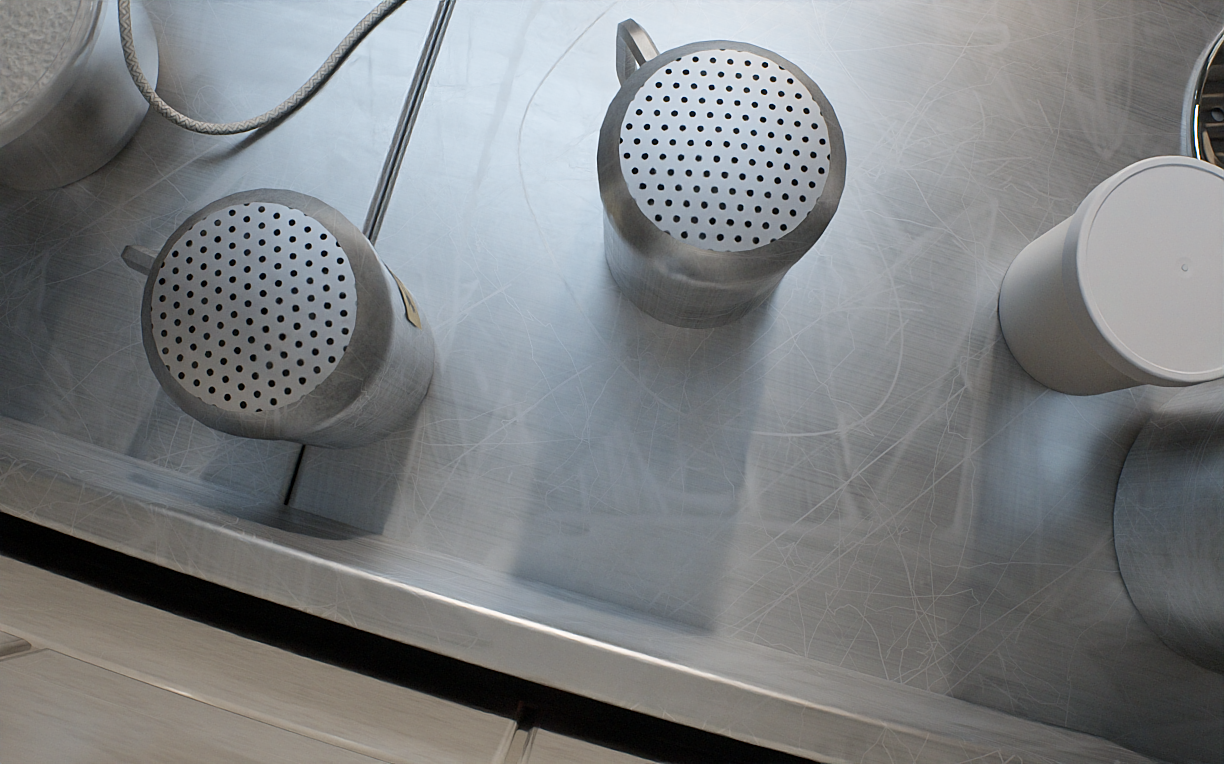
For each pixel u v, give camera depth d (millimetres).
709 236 308
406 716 260
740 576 406
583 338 415
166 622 279
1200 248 334
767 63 332
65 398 411
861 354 415
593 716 328
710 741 339
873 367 414
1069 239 341
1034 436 412
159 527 287
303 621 342
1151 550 376
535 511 408
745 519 408
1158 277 333
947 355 415
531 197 420
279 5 427
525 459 410
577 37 427
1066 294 343
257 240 306
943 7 429
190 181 420
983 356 415
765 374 414
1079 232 335
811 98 313
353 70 425
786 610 405
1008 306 405
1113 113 425
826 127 312
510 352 414
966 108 425
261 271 304
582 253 418
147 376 412
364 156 421
